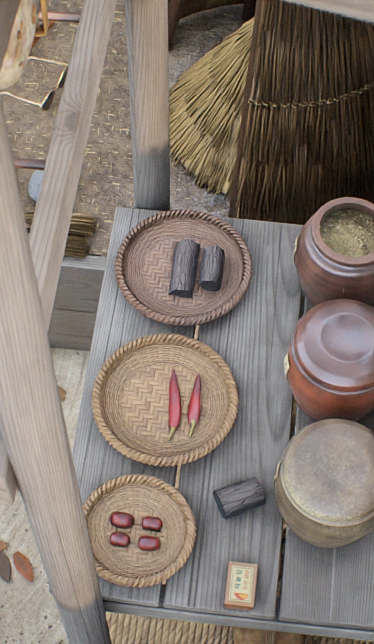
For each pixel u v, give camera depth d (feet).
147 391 5.695
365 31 6.690
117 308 5.961
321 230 5.672
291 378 5.345
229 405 5.591
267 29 6.530
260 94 6.814
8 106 8.481
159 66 5.334
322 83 6.804
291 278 6.054
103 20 4.490
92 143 8.303
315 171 7.264
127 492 5.412
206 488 5.471
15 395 2.979
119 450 5.473
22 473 3.465
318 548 5.322
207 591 5.220
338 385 5.122
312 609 5.177
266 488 5.471
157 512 5.382
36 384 2.971
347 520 4.828
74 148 4.151
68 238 7.762
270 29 6.501
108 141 8.313
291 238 6.180
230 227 6.093
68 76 4.309
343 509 4.810
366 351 5.168
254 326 5.910
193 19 8.927
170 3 8.488
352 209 5.754
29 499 3.656
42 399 3.060
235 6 9.001
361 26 6.609
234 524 5.381
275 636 5.911
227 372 5.663
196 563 5.286
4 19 2.844
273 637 5.909
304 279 5.667
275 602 5.195
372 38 6.721
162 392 5.693
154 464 5.444
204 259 5.966
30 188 7.955
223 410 5.620
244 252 6.017
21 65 3.428
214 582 5.241
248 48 7.542
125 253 6.044
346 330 5.221
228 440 5.594
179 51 8.751
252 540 5.342
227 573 5.208
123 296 5.997
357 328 5.227
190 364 5.768
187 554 5.212
